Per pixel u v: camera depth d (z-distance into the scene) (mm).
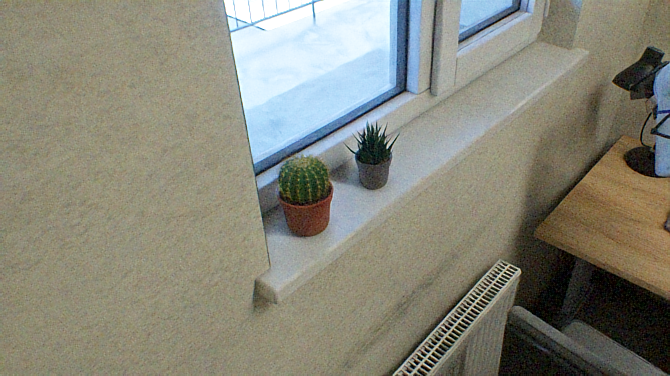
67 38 468
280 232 861
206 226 673
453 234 1305
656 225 1706
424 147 1064
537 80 1300
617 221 1713
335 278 957
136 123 547
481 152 1244
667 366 2202
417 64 1079
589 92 1721
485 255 1555
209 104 606
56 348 577
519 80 1297
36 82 463
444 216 1222
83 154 518
